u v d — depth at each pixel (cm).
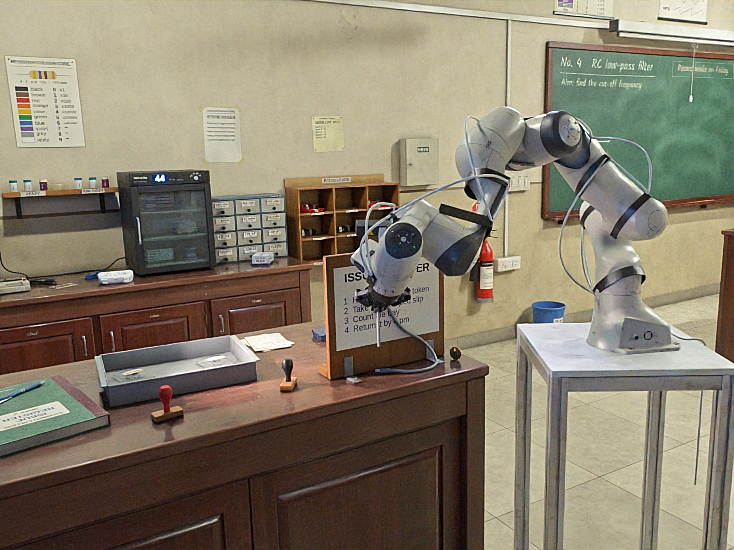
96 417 129.2
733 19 569.4
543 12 460.3
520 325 186.8
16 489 110.0
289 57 370.7
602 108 501.9
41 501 113.1
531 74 463.6
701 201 571.3
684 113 552.5
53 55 311.4
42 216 319.6
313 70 379.3
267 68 365.2
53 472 112.9
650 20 516.9
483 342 479.2
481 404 162.2
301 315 340.2
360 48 392.4
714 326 512.5
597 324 164.8
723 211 607.1
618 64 503.2
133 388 141.8
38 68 308.8
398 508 156.6
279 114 372.9
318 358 169.4
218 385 150.3
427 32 414.5
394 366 161.5
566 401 150.0
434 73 422.0
